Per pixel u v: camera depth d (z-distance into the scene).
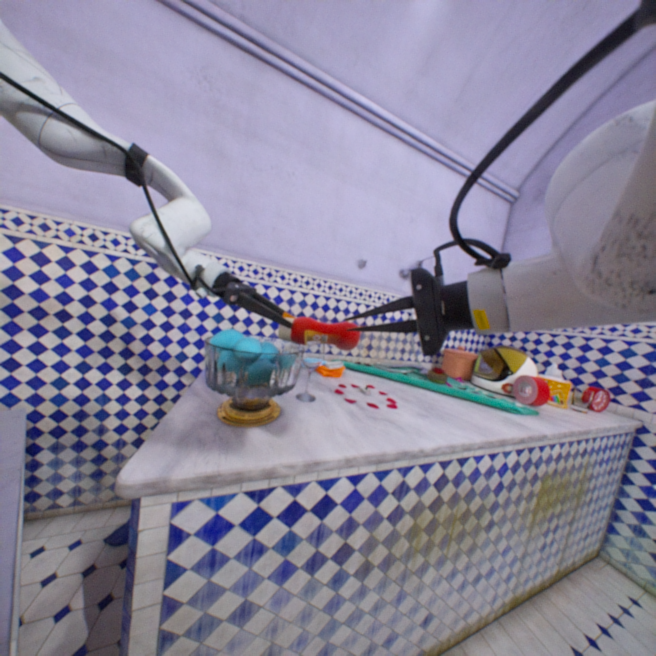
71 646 0.568
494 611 0.744
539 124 1.345
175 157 0.892
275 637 0.423
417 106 1.189
